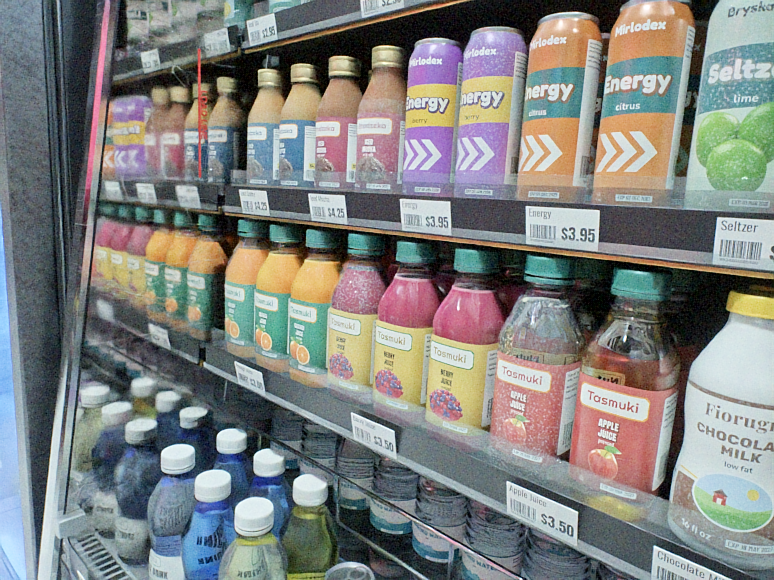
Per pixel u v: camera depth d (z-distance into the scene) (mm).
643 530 365
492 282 617
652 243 372
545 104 431
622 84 391
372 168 566
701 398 353
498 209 451
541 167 438
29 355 664
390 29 604
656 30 374
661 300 379
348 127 603
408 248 519
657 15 373
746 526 339
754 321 339
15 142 620
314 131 652
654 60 377
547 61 426
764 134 341
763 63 335
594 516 388
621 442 385
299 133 648
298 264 670
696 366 365
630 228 381
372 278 568
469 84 477
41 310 666
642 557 368
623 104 391
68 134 656
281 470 688
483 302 473
